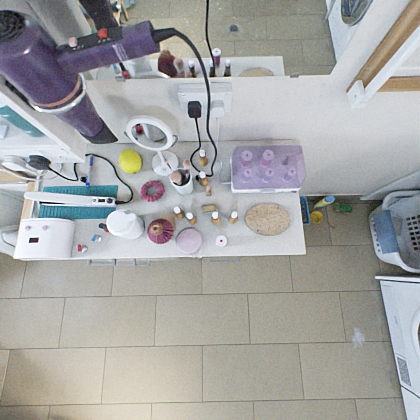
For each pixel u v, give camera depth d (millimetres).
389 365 1352
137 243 752
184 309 1439
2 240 1028
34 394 1325
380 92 630
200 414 1295
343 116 728
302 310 1433
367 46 496
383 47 486
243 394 1319
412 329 1164
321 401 1307
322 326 1409
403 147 932
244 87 602
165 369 1354
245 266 1505
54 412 1302
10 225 1216
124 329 1411
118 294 1465
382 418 1284
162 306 1444
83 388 1331
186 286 1475
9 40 278
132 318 1427
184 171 737
